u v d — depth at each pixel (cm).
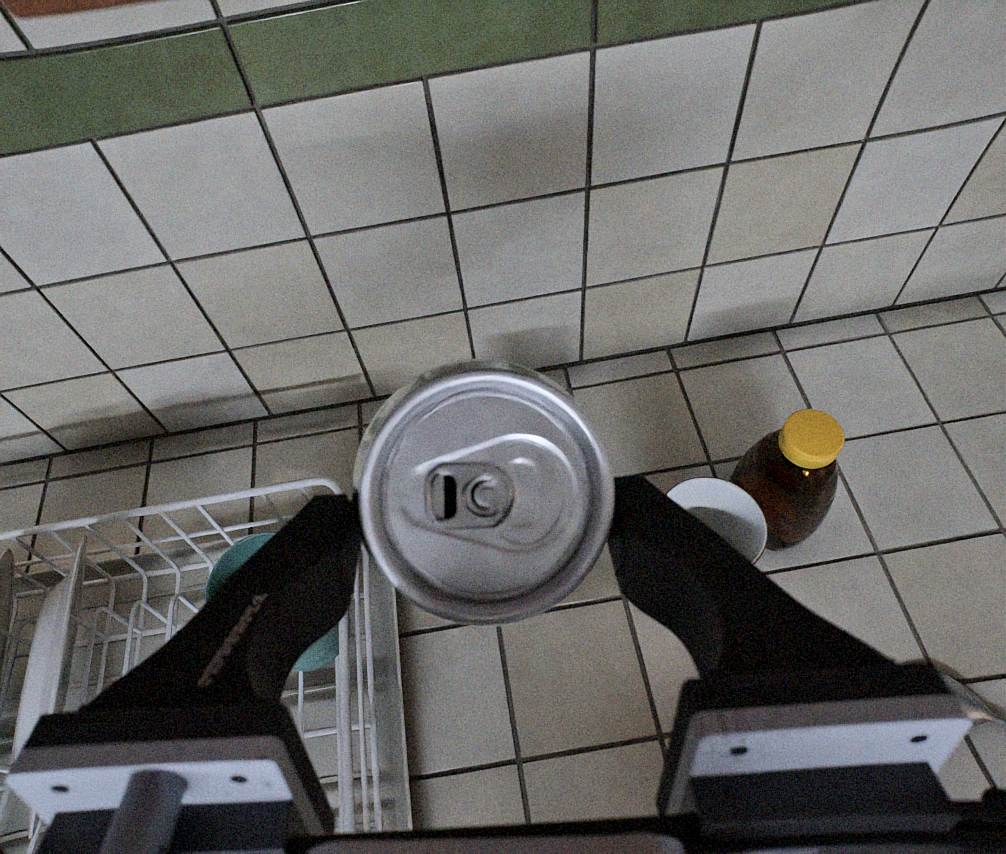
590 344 69.5
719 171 53.6
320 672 57.2
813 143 52.5
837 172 55.3
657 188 54.1
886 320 70.8
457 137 47.9
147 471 70.2
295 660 15.9
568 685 55.1
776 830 10.9
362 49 41.8
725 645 12.9
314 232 52.9
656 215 56.4
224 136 45.3
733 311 68.3
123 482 69.5
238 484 68.1
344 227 52.9
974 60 48.7
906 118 51.8
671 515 16.0
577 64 44.7
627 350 71.2
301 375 67.1
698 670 15.2
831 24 44.7
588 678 55.3
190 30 39.6
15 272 52.0
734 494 51.7
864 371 67.8
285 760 11.1
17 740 42.6
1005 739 50.2
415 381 16.9
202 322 59.3
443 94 45.1
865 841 10.9
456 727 54.3
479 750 53.3
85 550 53.8
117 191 47.5
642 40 44.1
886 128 52.3
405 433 16.1
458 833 11.4
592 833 11.2
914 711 10.7
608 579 59.3
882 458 62.8
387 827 50.7
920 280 68.4
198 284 55.7
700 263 61.9
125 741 10.9
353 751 53.7
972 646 53.6
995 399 64.8
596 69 45.2
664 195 54.8
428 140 47.8
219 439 71.2
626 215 56.0
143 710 11.4
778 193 56.3
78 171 45.8
